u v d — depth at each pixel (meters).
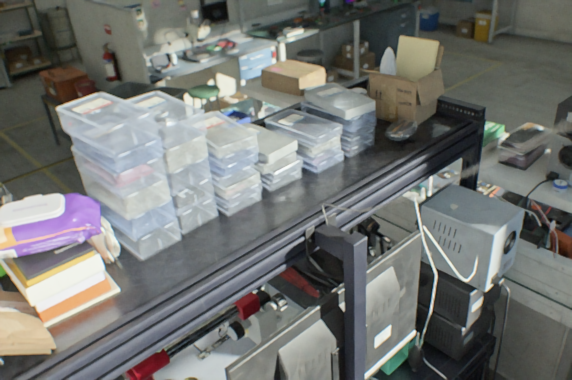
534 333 2.063
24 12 6.959
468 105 1.479
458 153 1.457
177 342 1.354
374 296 1.249
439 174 2.612
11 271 0.880
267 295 1.521
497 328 2.196
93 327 0.879
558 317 1.845
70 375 0.827
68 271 0.878
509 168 1.837
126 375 1.300
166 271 0.993
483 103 5.273
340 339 1.189
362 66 6.096
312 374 1.158
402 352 1.669
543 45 6.752
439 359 1.648
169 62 4.346
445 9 7.879
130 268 1.008
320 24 5.264
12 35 6.631
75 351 0.836
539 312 2.005
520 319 2.087
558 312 1.836
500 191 2.451
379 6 5.844
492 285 1.544
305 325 1.118
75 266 0.884
